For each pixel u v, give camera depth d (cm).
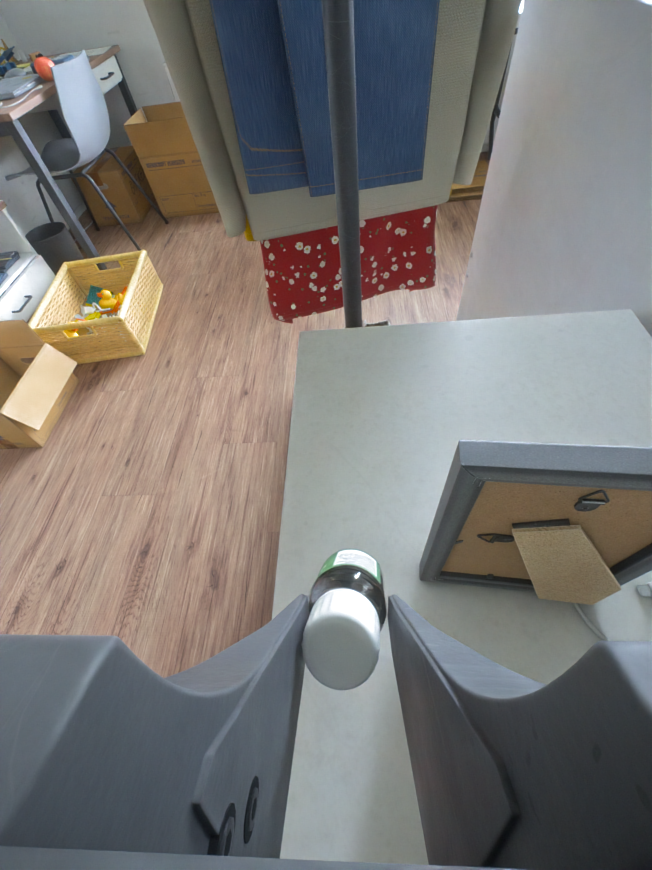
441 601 29.3
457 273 177.4
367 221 87.6
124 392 154.3
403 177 55.6
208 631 98.4
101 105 186.3
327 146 51.3
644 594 27.8
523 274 79.9
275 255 88.7
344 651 10.4
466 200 216.9
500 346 44.6
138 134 209.4
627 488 15.7
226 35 44.8
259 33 44.9
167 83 230.8
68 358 150.0
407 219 91.7
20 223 216.1
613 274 52.0
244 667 7.1
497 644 27.3
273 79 48.3
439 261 184.6
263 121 51.5
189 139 210.9
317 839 22.5
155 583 107.2
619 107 49.6
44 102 193.6
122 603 104.9
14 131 150.0
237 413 141.1
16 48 218.0
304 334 49.6
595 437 36.2
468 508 19.0
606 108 52.1
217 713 5.1
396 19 42.7
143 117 227.3
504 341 45.0
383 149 52.5
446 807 6.8
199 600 103.2
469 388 41.4
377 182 55.7
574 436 36.5
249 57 46.4
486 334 46.0
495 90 57.6
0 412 125.2
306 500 35.6
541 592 27.3
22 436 135.7
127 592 106.5
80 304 190.8
